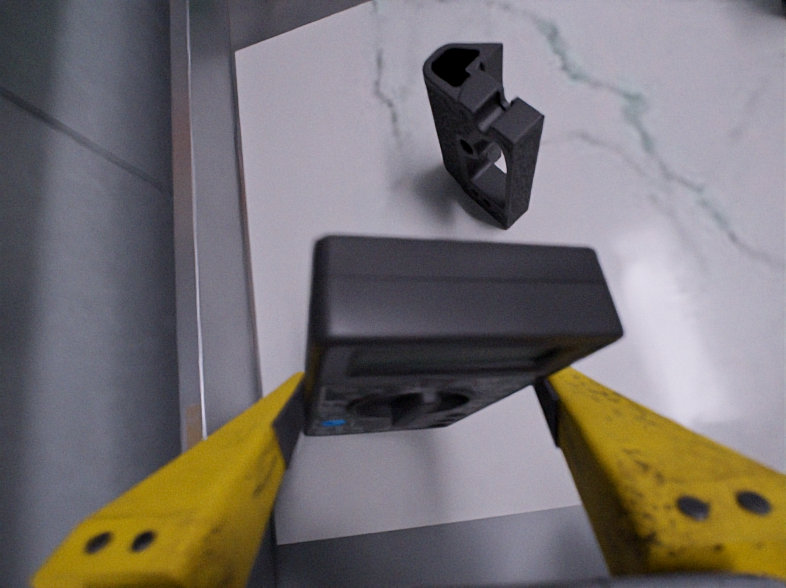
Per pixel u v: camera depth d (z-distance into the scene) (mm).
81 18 267
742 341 232
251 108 359
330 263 79
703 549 62
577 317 85
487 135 194
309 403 117
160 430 253
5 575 160
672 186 261
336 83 343
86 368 215
